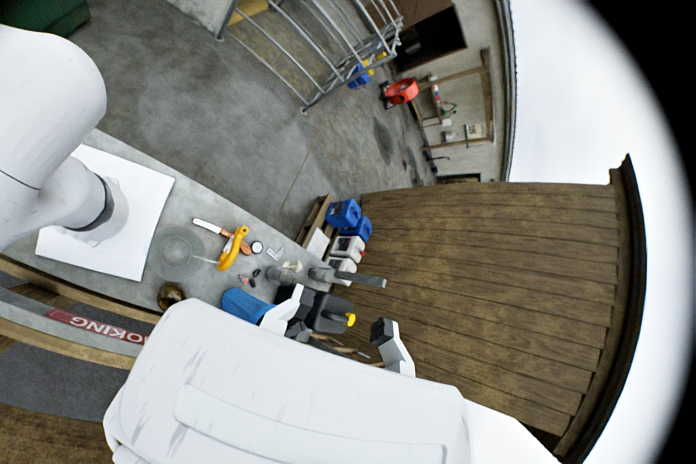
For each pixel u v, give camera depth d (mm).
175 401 51
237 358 69
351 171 1992
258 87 1060
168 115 766
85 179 140
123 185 303
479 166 3960
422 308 1255
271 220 1438
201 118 902
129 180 309
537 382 450
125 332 211
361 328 1617
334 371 75
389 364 109
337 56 1484
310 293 117
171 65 627
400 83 1946
